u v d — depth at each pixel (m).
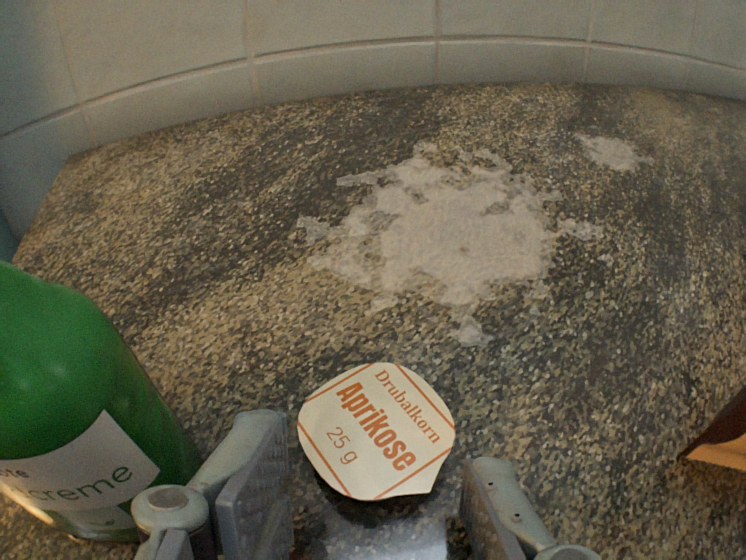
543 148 0.296
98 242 0.248
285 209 0.256
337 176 0.277
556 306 0.200
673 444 0.148
